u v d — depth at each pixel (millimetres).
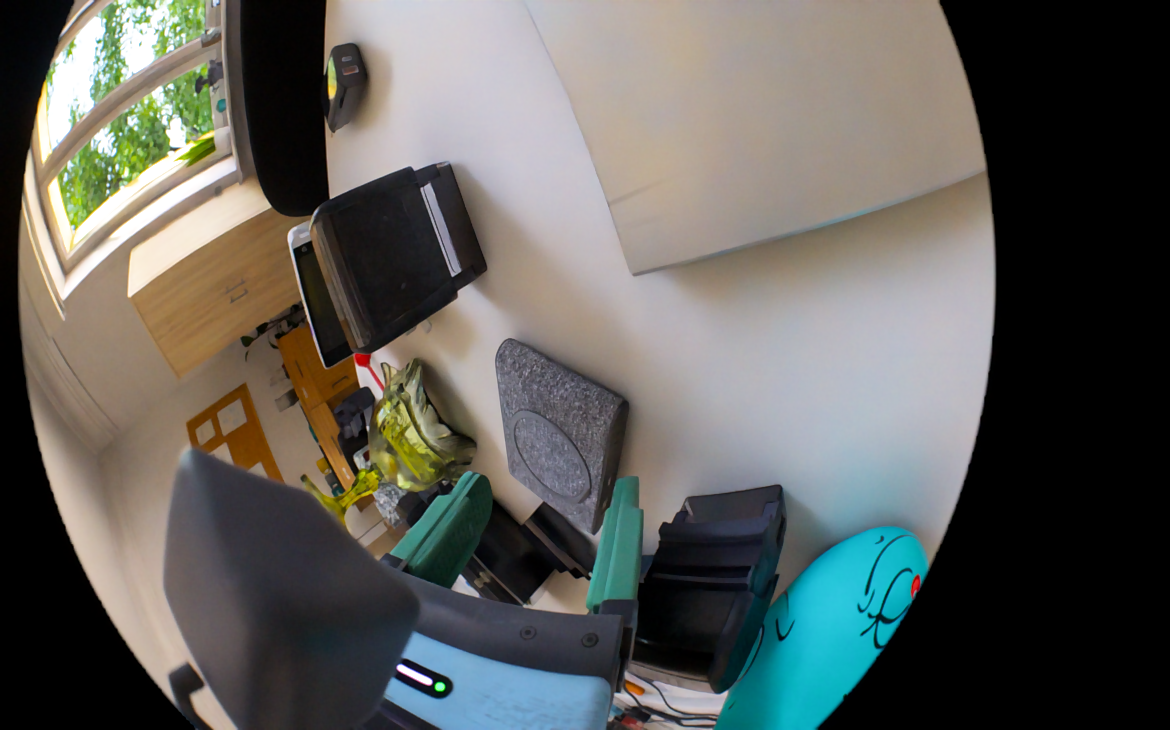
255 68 292
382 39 211
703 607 81
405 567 109
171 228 1417
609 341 161
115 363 1224
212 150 1583
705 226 94
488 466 320
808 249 81
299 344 2300
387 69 218
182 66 1162
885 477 55
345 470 1881
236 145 1586
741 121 75
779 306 94
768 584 79
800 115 60
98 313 988
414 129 218
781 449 103
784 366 97
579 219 151
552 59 112
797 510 98
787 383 97
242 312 1928
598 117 109
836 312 76
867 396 67
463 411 312
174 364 1518
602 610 77
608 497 189
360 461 502
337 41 265
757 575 80
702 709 185
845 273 71
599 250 148
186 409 1911
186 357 1605
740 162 79
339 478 1830
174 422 1778
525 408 195
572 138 138
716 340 119
